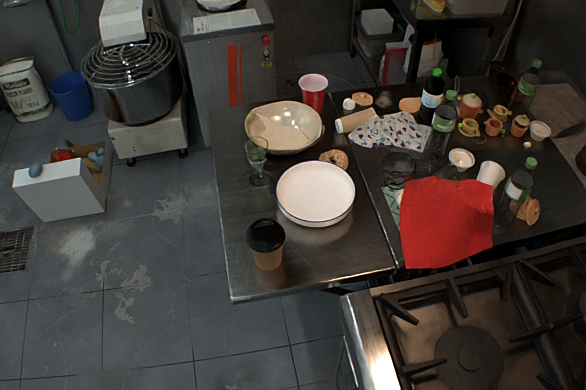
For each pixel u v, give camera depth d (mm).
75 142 2683
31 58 2580
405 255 1152
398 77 2591
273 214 1253
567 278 1110
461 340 1019
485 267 1092
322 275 1127
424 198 1200
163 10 2686
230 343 1856
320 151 1401
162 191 2402
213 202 2343
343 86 2927
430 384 961
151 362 1802
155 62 2426
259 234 1058
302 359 1803
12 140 2733
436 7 1915
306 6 2862
